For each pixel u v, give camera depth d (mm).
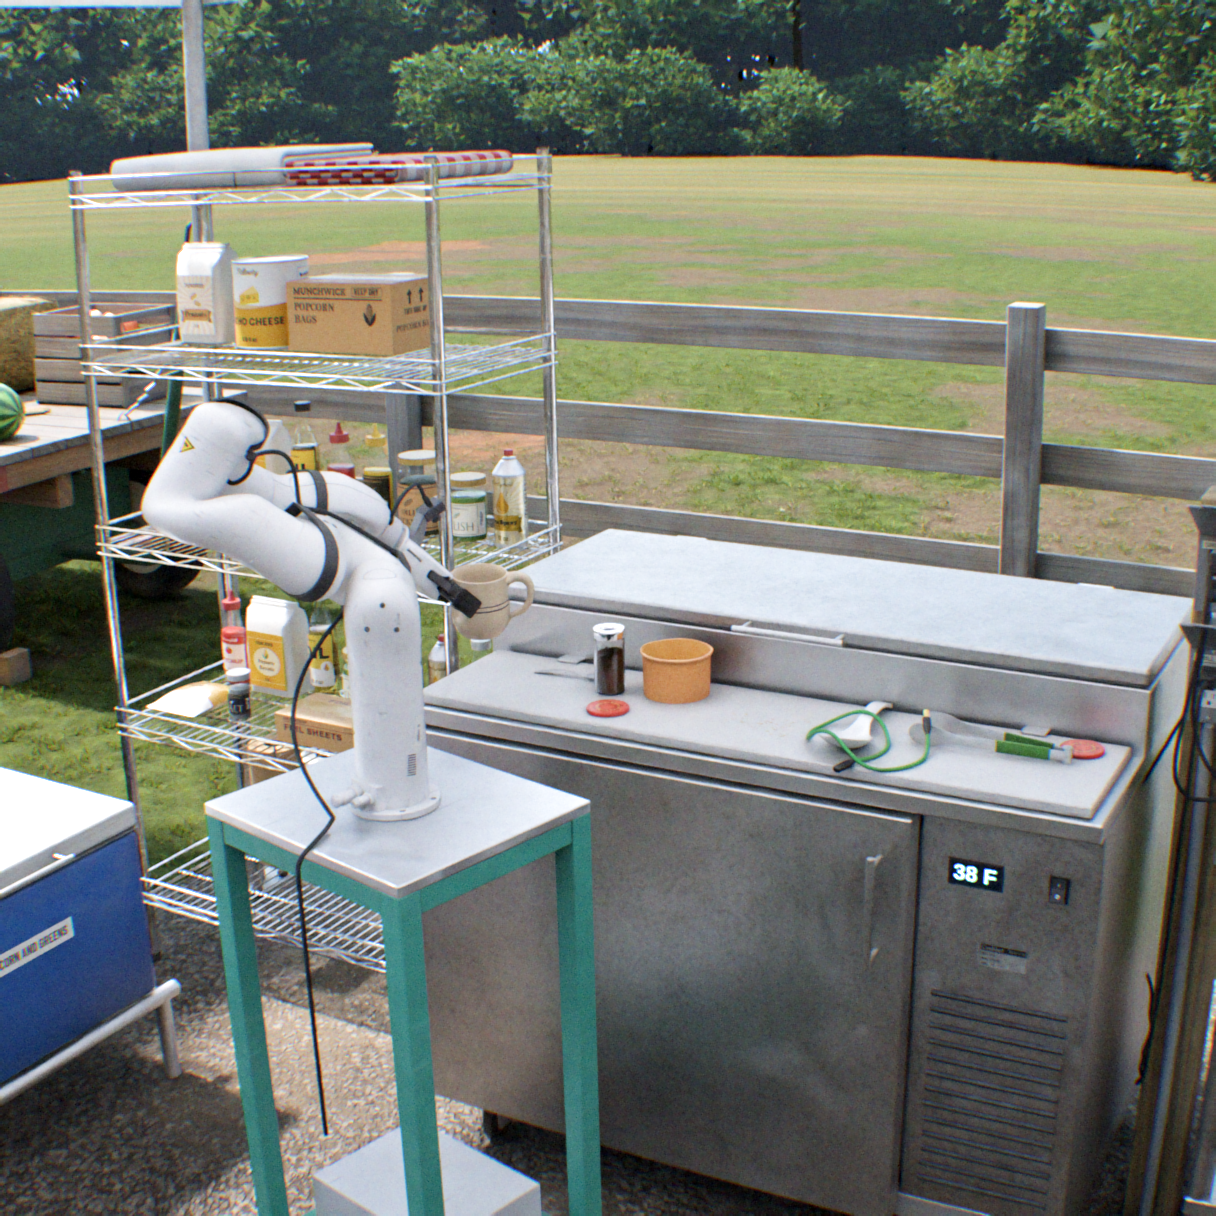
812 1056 2574
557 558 3119
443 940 2878
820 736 2473
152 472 6407
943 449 5420
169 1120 3142
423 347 3327
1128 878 2500
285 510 2221
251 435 2149
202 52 3582
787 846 2495
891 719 2619
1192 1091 2659
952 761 2447
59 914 2975
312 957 3785
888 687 2665
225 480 2147
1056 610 2747
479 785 2316
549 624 2947
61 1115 3147
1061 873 2337
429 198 2864
